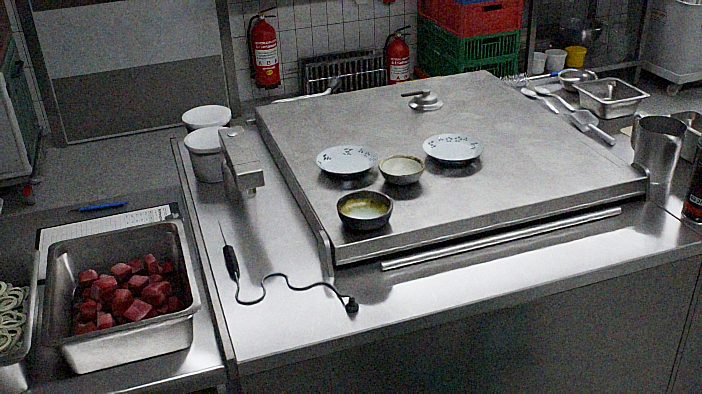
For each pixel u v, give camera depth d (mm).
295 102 2023
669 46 4286
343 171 1614
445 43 4316
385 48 4344
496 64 4336
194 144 1717
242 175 1449
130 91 4081
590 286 1388
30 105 3757
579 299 1396
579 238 1466
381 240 1390
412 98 2011
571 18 4745
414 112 1922
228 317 1290
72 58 3886
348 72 4278
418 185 1562
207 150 1691
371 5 4302
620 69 4769
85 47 3881
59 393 1137
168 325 1166
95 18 3824
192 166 1764
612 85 2091
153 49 4009
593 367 1522
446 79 2134
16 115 3311
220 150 1701
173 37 4013
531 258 1411
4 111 3228
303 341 1224
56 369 1187
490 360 1396
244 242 1509
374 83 4371
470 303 1299
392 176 1532
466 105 1949
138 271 1377
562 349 1456
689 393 1708
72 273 1376
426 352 1324
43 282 1407
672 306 1510
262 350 1209
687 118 1784
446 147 1700
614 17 4933
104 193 3590
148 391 1152
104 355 1159
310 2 4169
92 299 1288
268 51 4063
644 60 4489
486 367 1403
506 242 1465
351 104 1992
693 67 4275
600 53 4557
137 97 4111
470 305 1301
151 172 3774
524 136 1759
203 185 1744
